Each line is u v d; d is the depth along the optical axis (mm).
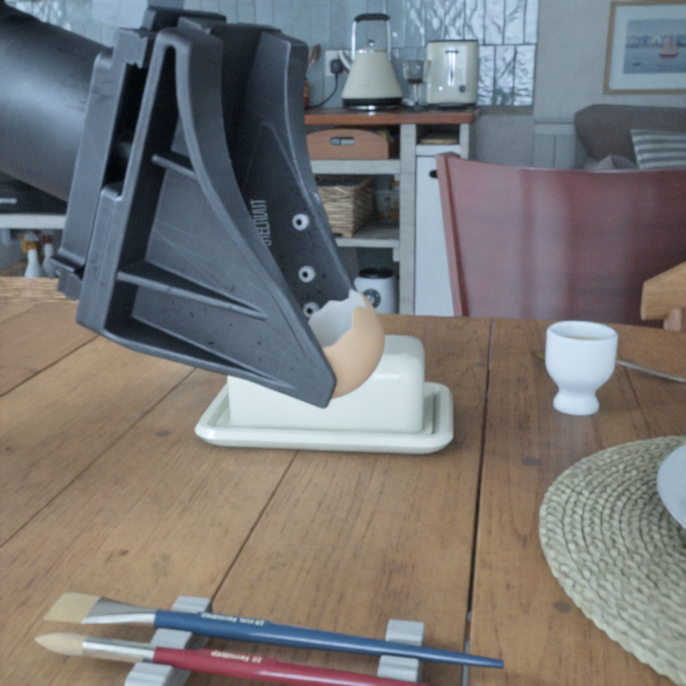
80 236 264
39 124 265
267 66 291
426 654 337
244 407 579
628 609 385
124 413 636
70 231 265
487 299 1213
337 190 2474
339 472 533
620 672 350
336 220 2508
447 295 2495
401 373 557
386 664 331
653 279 834
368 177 2728
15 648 372
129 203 242
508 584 412
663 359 738
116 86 242
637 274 1089
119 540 458
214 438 566
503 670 352
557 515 466
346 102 2701
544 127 2819
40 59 267
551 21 2723
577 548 436
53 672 356
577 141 2821
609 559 423
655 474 513
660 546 436
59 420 625
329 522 473
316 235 302
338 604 399
